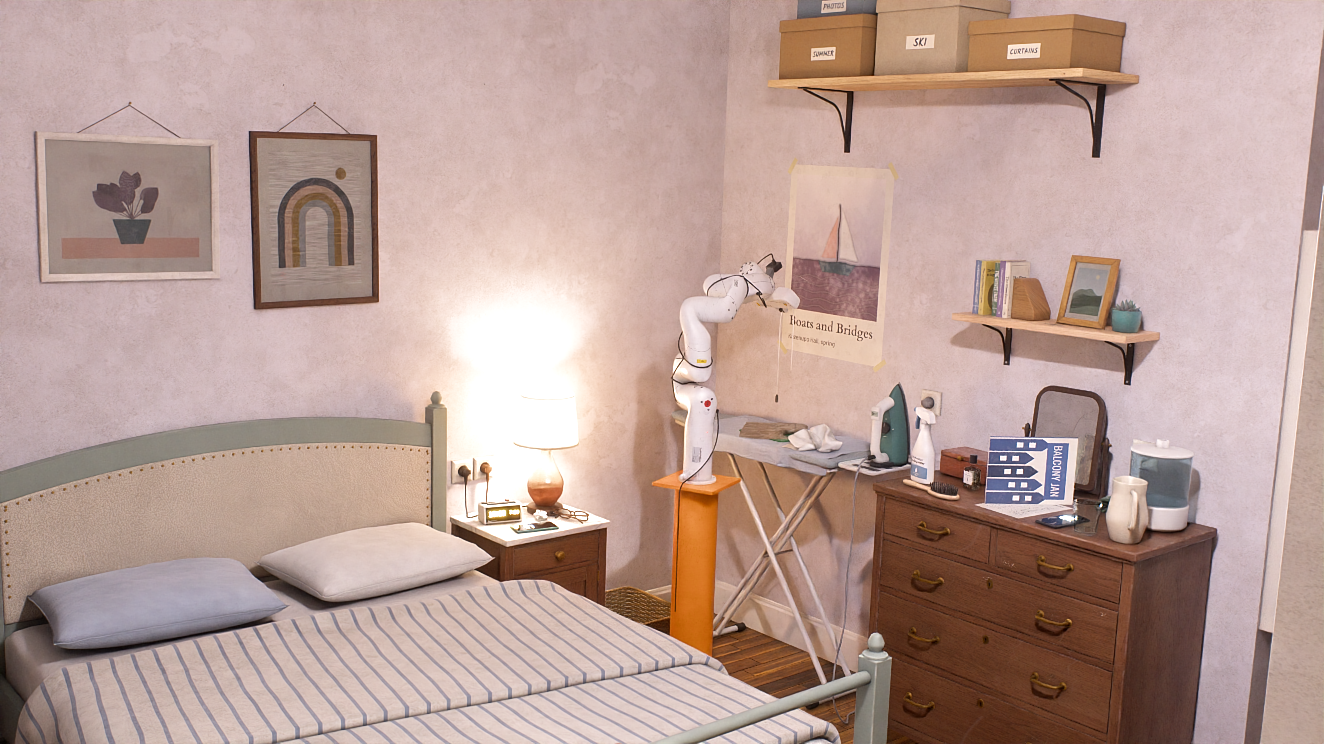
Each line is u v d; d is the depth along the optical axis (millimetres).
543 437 4478
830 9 4371
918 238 4453
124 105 3669
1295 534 1399
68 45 3552
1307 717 1403
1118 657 3484
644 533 5175
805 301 4883
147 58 3691
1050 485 3877
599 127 4745
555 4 4546
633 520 5128
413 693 3072
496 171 4490
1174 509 3597
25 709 3086
